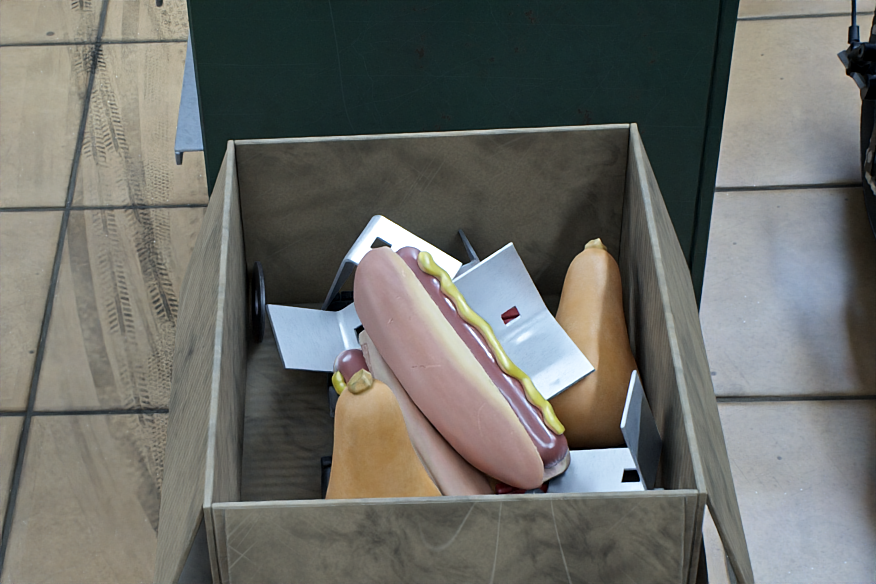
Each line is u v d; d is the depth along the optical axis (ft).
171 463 3.491
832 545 5.790
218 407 3.191
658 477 3.414
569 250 3.875
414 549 3.029
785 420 6.179
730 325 6.518
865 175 6.577
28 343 6.664
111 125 7.570
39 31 8.083
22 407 6.432
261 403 3.776
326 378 3.817
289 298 3.974
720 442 3.454
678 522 2.993
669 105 5.003
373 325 3.383
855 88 7.440
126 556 5.920
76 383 6.502
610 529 3.002
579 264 3.577
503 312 3.542
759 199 6.994
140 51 7.933
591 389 3.453
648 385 3.506
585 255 3.583
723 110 5.012
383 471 3.079
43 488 6.153
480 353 3.364
